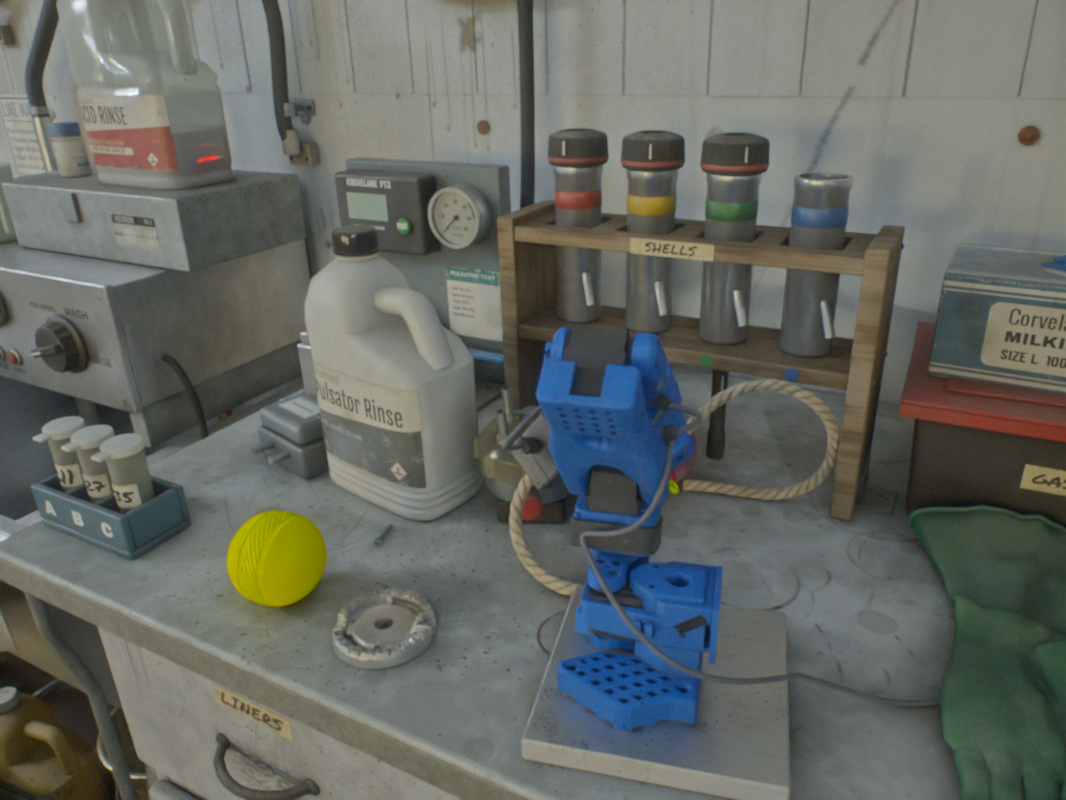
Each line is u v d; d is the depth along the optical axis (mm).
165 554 685
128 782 1099
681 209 968
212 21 1208
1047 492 638
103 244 1090
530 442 594
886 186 851
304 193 1247
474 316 971
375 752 519
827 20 820
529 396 845
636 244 705
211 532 714
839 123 851
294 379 1309
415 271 990
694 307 1006
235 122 1262
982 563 617
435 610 608
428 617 589
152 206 1013
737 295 706
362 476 744
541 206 804
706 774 449
